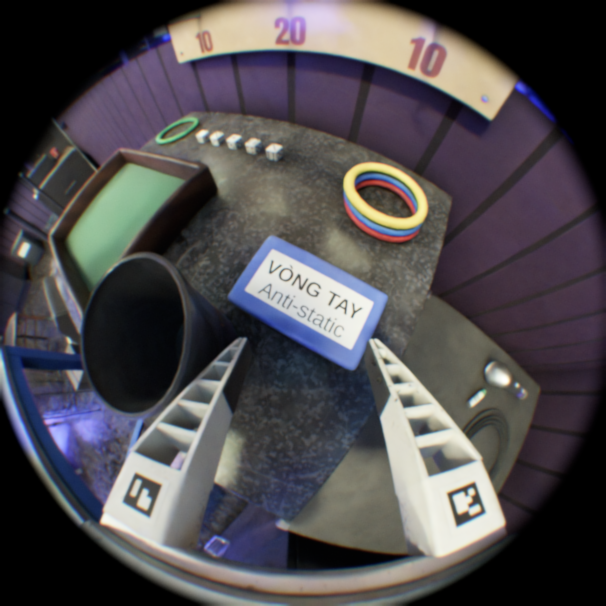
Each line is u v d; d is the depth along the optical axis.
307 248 0.176
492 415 0.265
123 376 0.081
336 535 0.213
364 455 0.260
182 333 0.151
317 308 0.142
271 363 0.151
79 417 0.739
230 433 0.136
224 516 0.680
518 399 0.274
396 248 0.179
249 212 0.185
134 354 0.100
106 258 0.161
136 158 0.183
